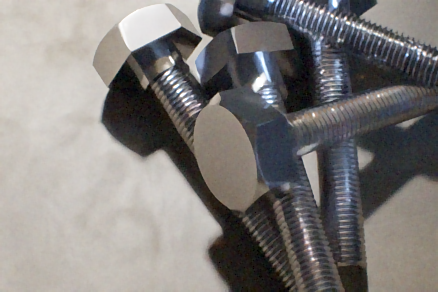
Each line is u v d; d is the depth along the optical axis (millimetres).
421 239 440
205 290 428
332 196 430
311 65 460
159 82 446
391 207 448
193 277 431
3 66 480
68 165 455
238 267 433
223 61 435
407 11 498
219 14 442
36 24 492
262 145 381
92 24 492
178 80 445
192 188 451
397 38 437
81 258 434
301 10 444
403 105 435
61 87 475
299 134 407
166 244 438
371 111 426
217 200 448
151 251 436
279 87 439
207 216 444
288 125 402
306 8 442
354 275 432
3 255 434
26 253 435
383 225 443
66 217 443
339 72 452
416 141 464
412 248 438
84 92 474
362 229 427
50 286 428
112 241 438
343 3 463
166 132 464
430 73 431
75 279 430
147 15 441
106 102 471
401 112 436
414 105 440
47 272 431
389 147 462
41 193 449
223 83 445
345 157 436
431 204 448
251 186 386
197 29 491
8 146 460
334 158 435
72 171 454
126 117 468
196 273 432
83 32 490
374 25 438
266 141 381
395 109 435
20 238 438
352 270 424
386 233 442
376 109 427
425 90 442
